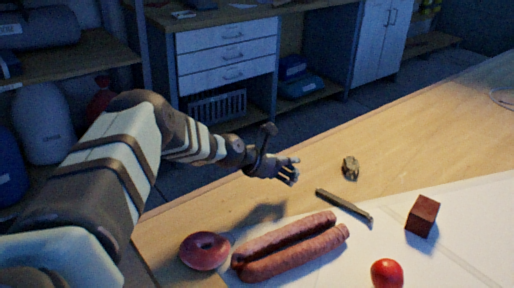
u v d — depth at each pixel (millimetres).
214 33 1969
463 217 886
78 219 301
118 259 334
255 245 735
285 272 726
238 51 2120
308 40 3172
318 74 3184
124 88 2381
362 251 781
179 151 587
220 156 727
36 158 1944
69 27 1778
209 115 2475
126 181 371
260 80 2526
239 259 714
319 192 915
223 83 2144
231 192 908
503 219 890
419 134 1195
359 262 757
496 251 805
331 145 1109
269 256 716
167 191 2046
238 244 776
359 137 1156
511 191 981
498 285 732
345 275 729
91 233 310
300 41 3217
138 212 384
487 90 1522
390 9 2921
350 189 946
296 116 2831
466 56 4234
